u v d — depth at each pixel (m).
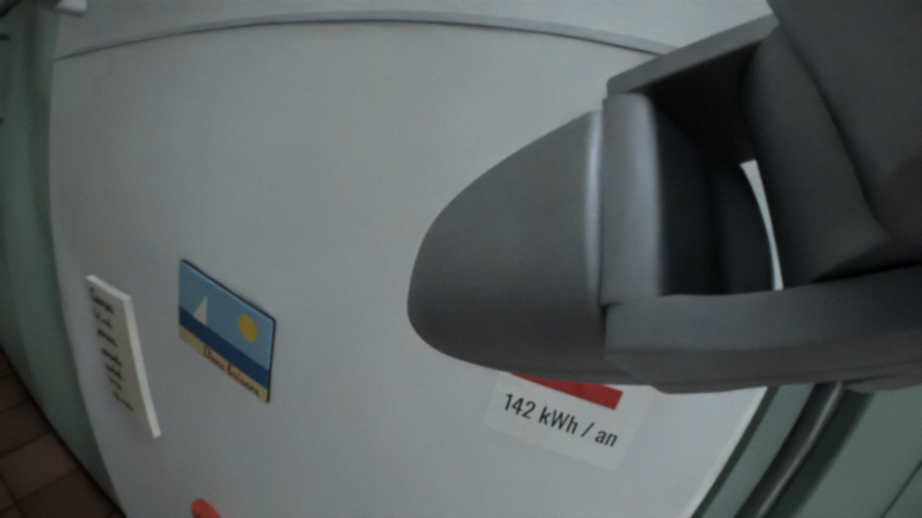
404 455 0.166
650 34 0.101
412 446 0.164
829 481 0.123
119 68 0.184
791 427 0.144
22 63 0.291
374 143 0.138
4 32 0.319
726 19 0.093
